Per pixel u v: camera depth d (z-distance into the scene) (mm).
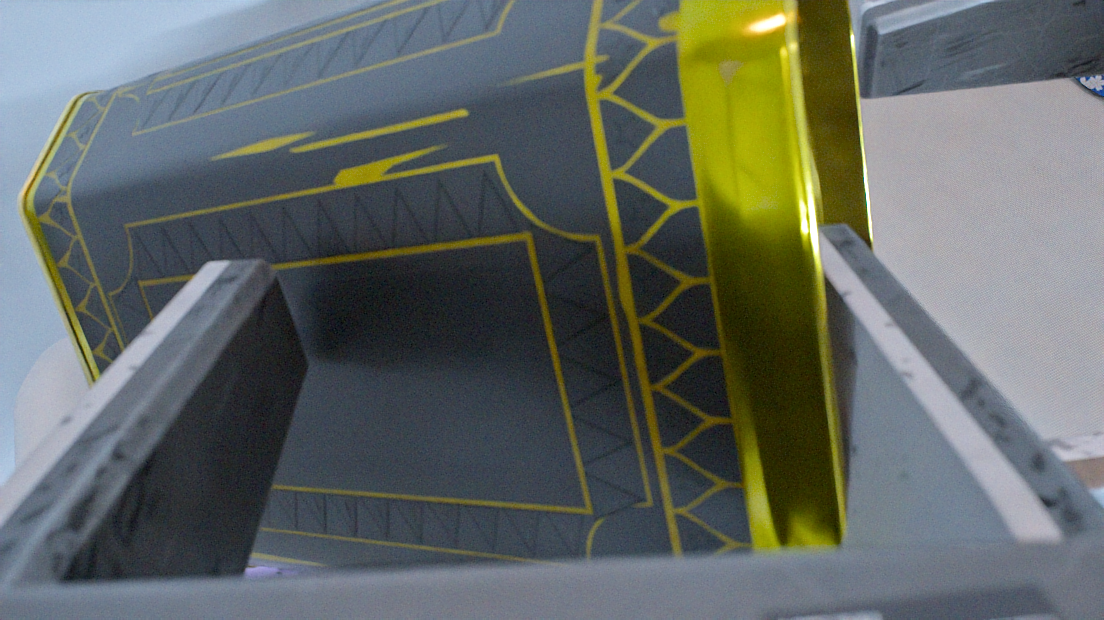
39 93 332
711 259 79
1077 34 142
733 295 78
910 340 71
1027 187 470
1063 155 482
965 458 56
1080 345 409
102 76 337
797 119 70
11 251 392
